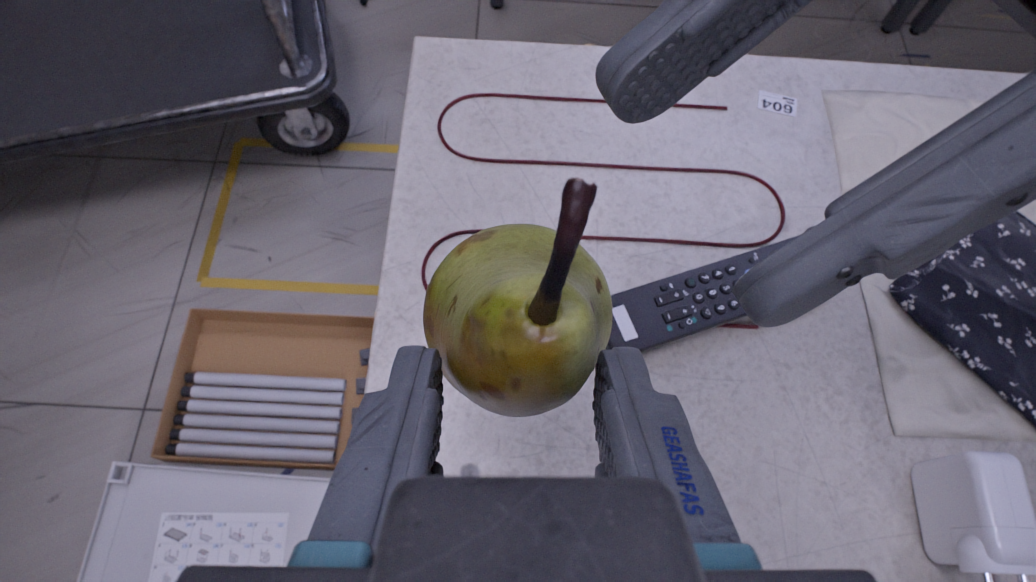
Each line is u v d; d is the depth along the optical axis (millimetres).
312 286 1265
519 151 493
